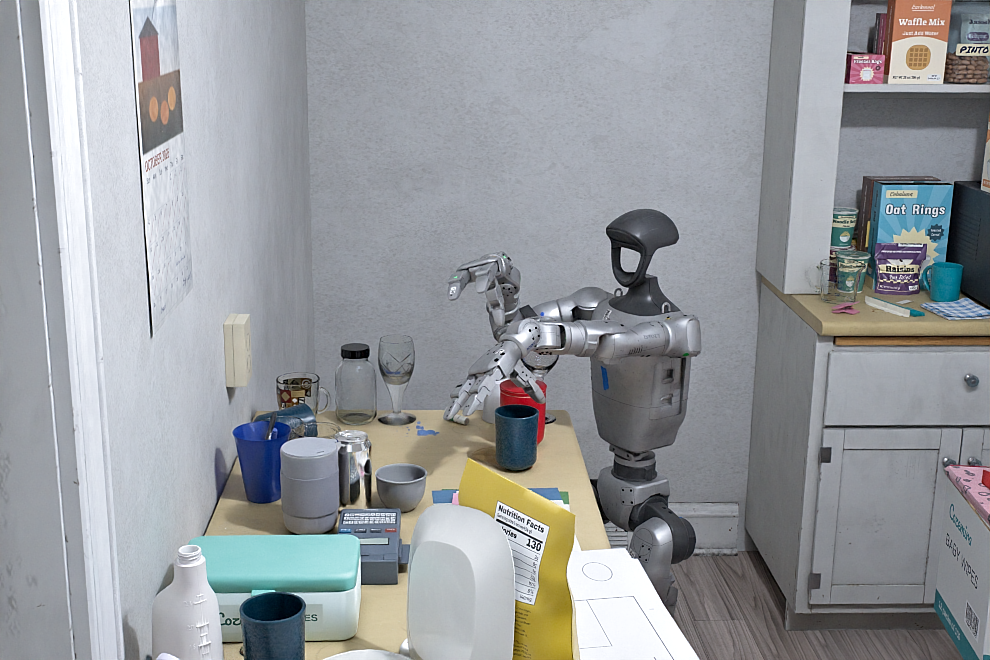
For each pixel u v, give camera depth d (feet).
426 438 7.912
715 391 12.913
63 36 3.928
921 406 10.907
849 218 11.801
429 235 12.358
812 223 11.384
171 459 5.796
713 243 12.504
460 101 12.031
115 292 4.786
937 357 10.796
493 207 12.313
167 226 5.651
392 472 6.925
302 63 11.511
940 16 11.081
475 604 4.793
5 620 4.180
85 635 4.225
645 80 12.055
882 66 11.143
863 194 11.990
